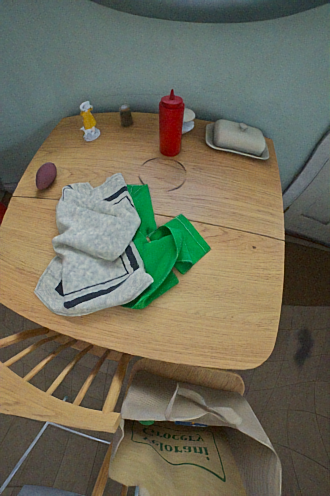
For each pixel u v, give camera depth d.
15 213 0.486
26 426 0.858
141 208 0.471
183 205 0.488
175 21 0.311
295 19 0.300
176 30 0.318
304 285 1.161
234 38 0.315
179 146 0.508
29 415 0.235
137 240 0.458
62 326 0.406
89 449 0.828
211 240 0.464
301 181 0.756
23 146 0.825
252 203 0.493
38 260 0.448
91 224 0.435
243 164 0.530
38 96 0.500
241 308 0.421
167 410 0.340
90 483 0.791
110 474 0.280
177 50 0.346
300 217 1.053
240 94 0.468
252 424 0.339
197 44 0.330
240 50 0.327
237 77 0.390
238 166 0.527
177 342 0.402
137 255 0.442
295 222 1.120
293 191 0.842
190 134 0.561
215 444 0.412
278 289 0.432
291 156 0.663
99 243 0.413
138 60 0.384
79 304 0.382
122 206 0.473
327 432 0.866
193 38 0.323
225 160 0.532
